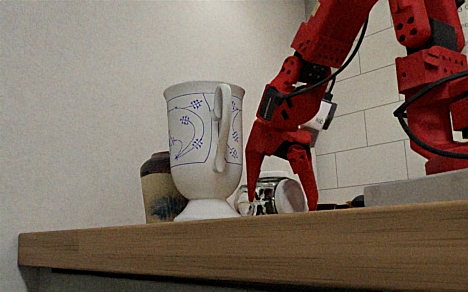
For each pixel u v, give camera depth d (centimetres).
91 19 65.6
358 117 91.3
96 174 62.3
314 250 22.8
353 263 21.2
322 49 44.4
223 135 40.0
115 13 68.6
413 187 27.7
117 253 36.8
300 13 102.9
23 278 53.7
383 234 20.2
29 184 55.9
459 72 32.3
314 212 23.2
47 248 47.2
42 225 56.2
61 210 58.2
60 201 58.3
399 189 28.9
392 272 19.8
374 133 88.3
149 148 69.0
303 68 46.0
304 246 23.3
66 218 58.4
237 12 88.0
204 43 80.5
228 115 39.3
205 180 42.0
